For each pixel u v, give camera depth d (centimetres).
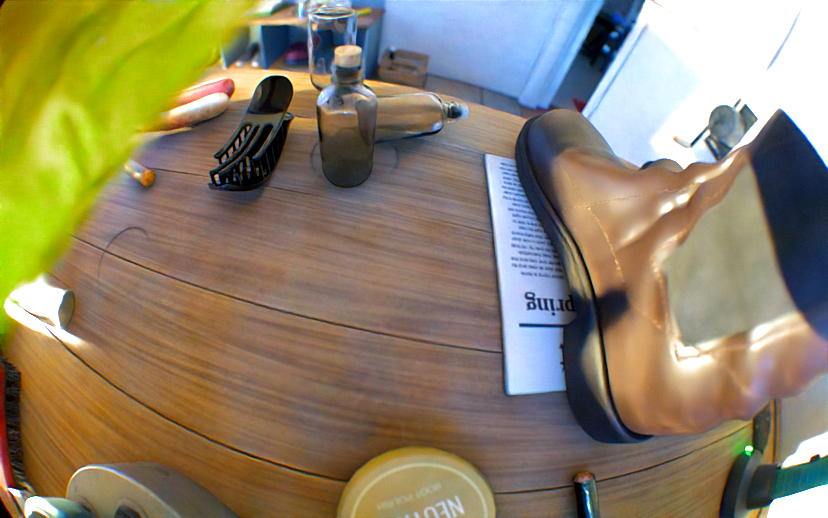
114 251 15.4
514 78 193.1
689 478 14.0
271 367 15.0
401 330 17.5
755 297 5.7
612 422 12.4
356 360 16.2
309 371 15.4
